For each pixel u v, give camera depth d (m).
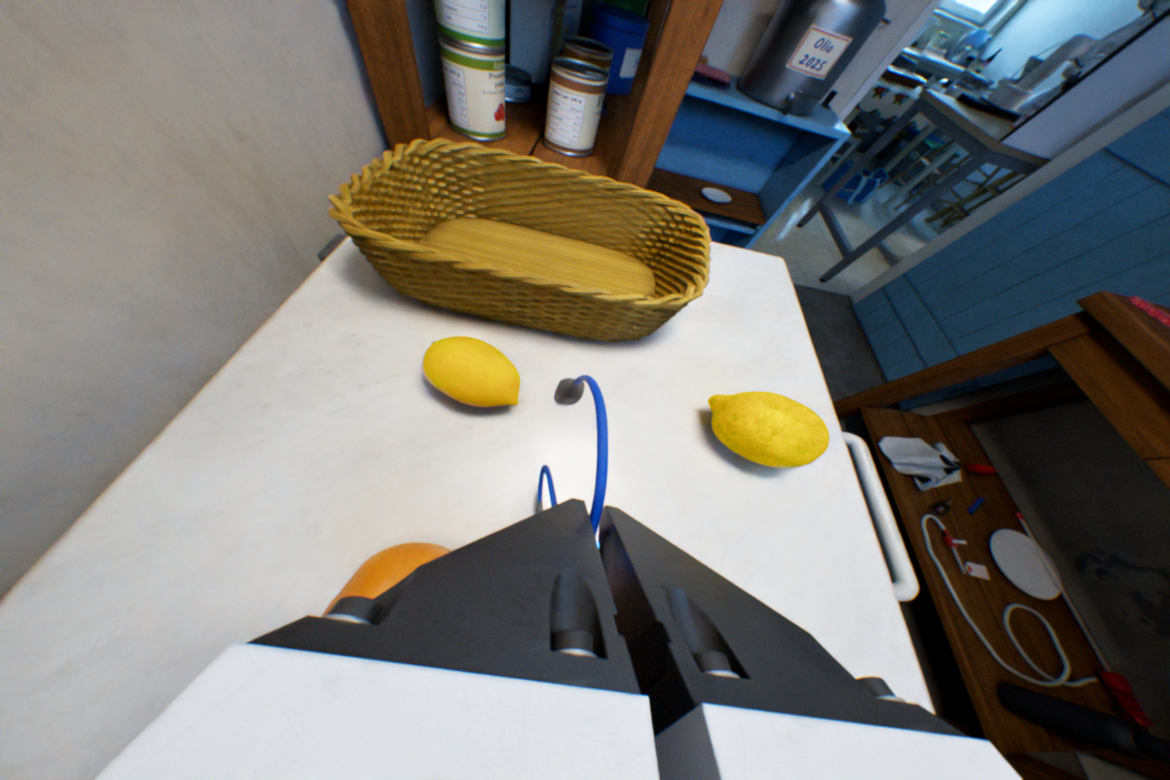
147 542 0.190
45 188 0.188
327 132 0.369
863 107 2.307
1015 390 1.282
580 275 0.388
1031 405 1.164
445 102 0.539
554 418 0.287
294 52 0.309
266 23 0.279
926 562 0.962
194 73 0.241
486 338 0.317
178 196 0.250
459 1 0.365
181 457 0.215
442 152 0.333
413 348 0.294
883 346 1.754
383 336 0.294
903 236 2.776
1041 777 0.689
